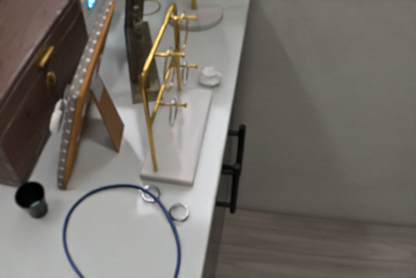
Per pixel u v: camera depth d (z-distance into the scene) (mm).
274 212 1508
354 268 1366
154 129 588
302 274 1357
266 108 1129
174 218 504
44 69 547
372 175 1271
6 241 480
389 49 923
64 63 607
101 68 696
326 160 1250
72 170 556
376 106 1059
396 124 1094
